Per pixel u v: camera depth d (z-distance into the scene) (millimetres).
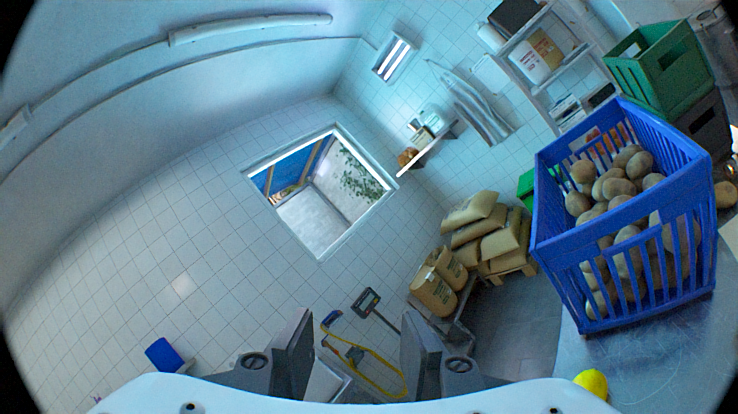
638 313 201
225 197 1469
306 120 2176
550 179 522
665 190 129
